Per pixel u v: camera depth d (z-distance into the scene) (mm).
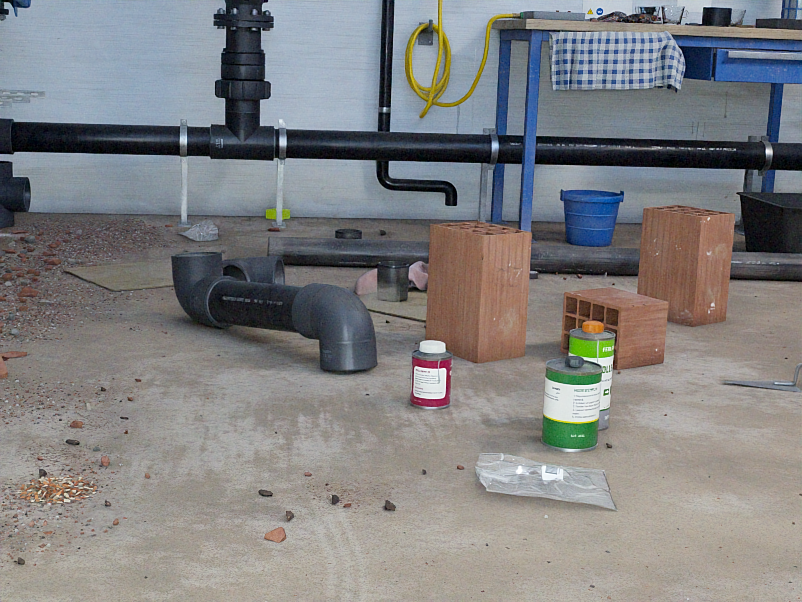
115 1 5023
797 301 3903
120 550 1853
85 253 4258
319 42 5164
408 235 4913
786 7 5117
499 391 2772
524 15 4822
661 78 4724
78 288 3687
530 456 2344
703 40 4780
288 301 2966
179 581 1756
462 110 5301
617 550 1923
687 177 5496
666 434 2509
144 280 3820
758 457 2389
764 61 4811
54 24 5009
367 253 4158
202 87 5136
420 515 2033
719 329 3470
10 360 2872
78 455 2255
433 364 2597
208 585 1747
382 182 5233
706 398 2779
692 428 2555
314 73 5187
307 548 1886
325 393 2705
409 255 4163
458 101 5111
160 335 3160
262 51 4742
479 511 2060
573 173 5422
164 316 3370
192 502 2052
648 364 3044
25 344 3021
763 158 5070
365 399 2671
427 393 2609
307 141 4808
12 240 4458
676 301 3520
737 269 4204
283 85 5179
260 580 1770
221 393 2675
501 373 2923
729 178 5523
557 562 1870
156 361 2912
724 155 5045
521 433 2480
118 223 4935
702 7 5353
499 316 3018
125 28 5049
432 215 5374
